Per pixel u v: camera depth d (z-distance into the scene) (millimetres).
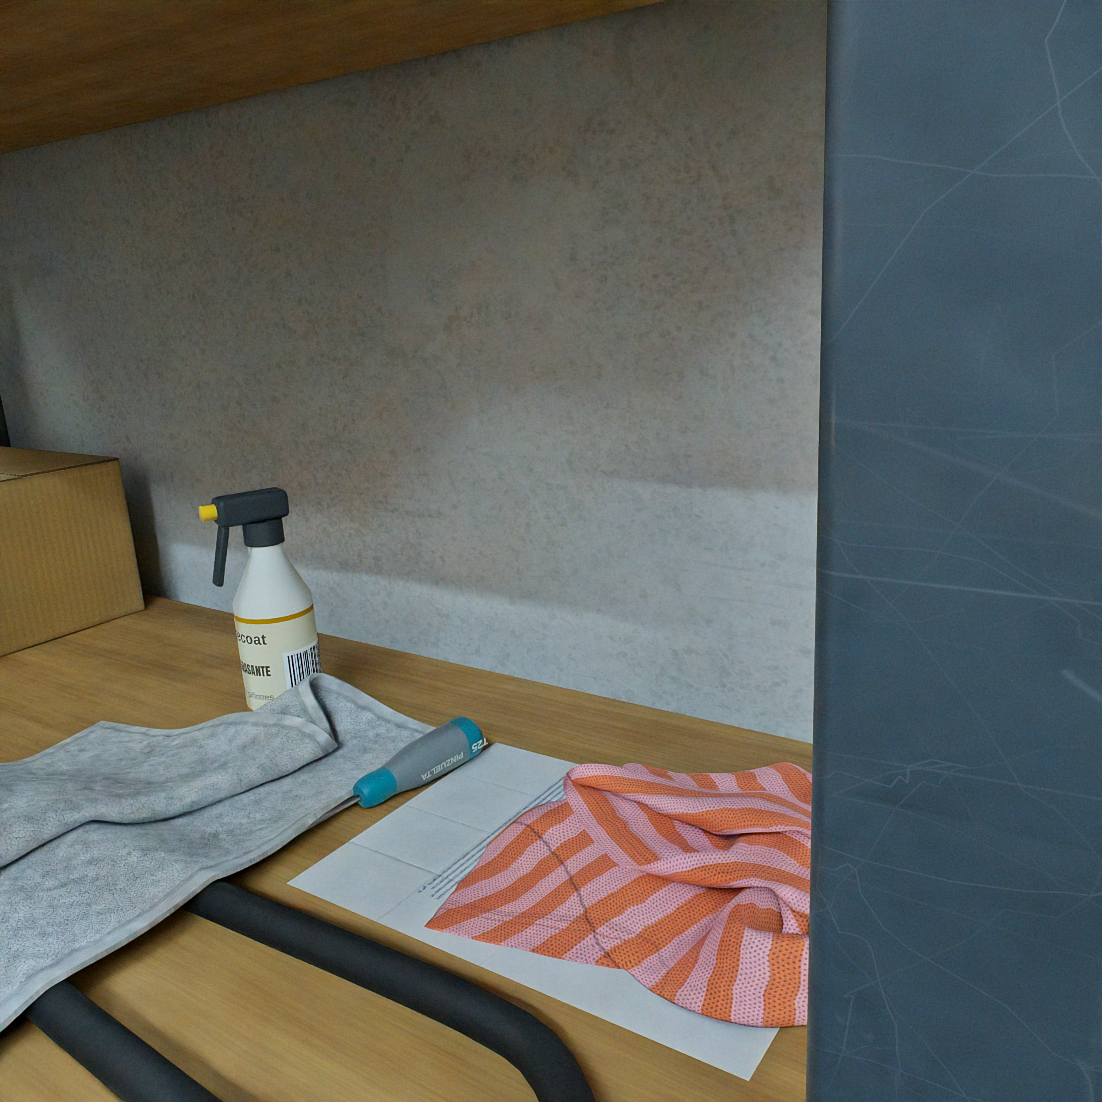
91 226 1116
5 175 1188
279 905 535
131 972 519
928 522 101
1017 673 100
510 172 783
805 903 488
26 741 804
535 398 825
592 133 734
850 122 96
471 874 586
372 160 860
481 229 813
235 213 976
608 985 490
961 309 94
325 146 887
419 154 830
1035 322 91
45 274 1193
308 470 1010
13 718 851
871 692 109
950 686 104
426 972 475
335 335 940
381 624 1006
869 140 95
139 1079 421
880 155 95
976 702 103
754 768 696
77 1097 439
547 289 791
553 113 748
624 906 528
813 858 120
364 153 863
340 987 499
